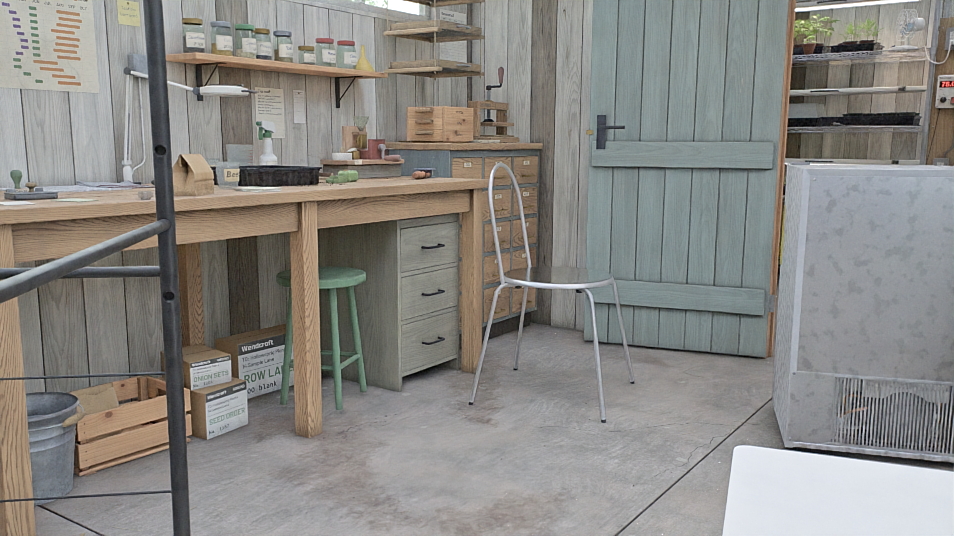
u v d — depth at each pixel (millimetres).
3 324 1807
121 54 2689
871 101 5400
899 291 2364
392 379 3082
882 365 2405
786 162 5447
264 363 3031
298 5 3273
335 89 3476
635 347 3758
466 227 3249
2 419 1826
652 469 2371
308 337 2553
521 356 3589
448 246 3237
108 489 2224
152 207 2051
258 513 2081
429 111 3492
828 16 5475
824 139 5581
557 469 2364
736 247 3528
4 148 2424
